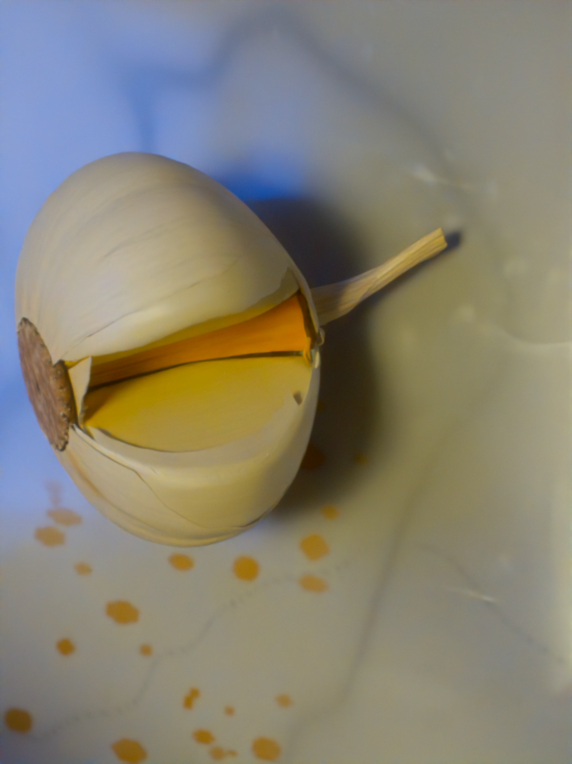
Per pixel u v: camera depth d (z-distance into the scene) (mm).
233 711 326
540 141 308
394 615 316
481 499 311
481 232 311
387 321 317
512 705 309
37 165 341
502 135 310
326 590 320
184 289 272
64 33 339
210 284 273
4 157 343
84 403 285
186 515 284
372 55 318
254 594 325
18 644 342
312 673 321
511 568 309
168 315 272
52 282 282
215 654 328
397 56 316
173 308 272
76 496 338
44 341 286
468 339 312
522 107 309
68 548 338
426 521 314
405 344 316
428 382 314
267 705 324
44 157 340
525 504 308
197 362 299
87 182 286
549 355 307
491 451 310
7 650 342
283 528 323
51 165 340
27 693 341
